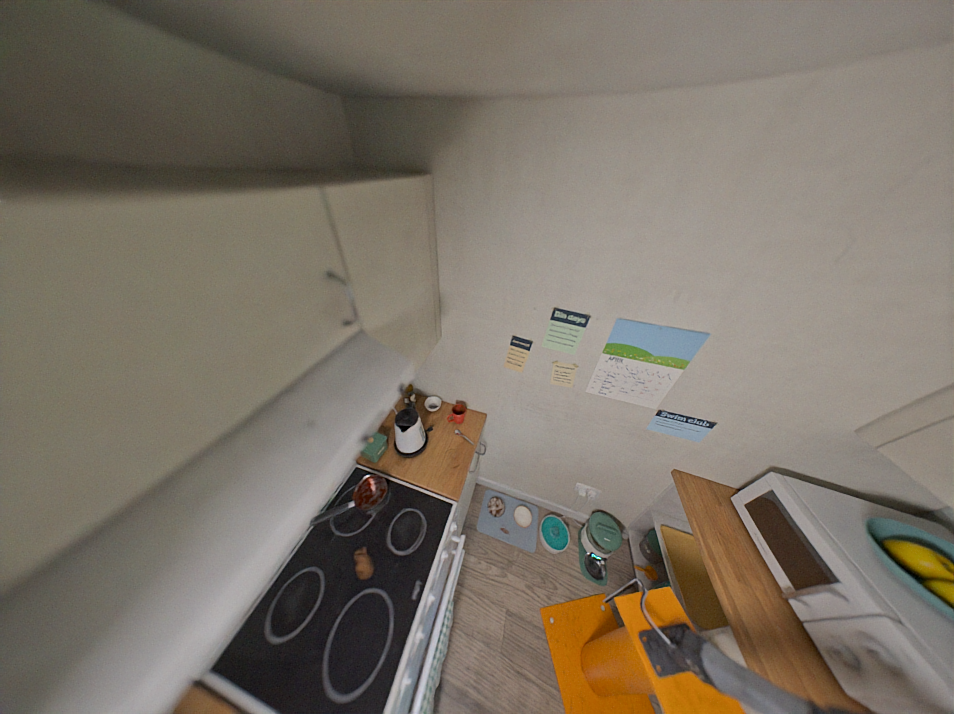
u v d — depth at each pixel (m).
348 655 0.818
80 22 0.460
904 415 0.862
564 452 1.514
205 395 0.392
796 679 0.854
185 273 0.345
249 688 0.789
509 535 1.784
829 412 0.936
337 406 0.539
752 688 0.699
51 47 0.443
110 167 0.443
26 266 0.262
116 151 0.489
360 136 0.898
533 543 1.754
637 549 1.631
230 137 0.615
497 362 1.282
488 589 1.573
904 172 0.622
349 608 0.887
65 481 0.308
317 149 0.809
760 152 0.647
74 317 0.285
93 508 0.330
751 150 0.649
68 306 0.281
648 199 0.749
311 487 0.436
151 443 0.354
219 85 0.591
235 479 0.406
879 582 0.832
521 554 1.707
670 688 0.837
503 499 1.964
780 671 0.859
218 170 0.572
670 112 0.650
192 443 0.392
